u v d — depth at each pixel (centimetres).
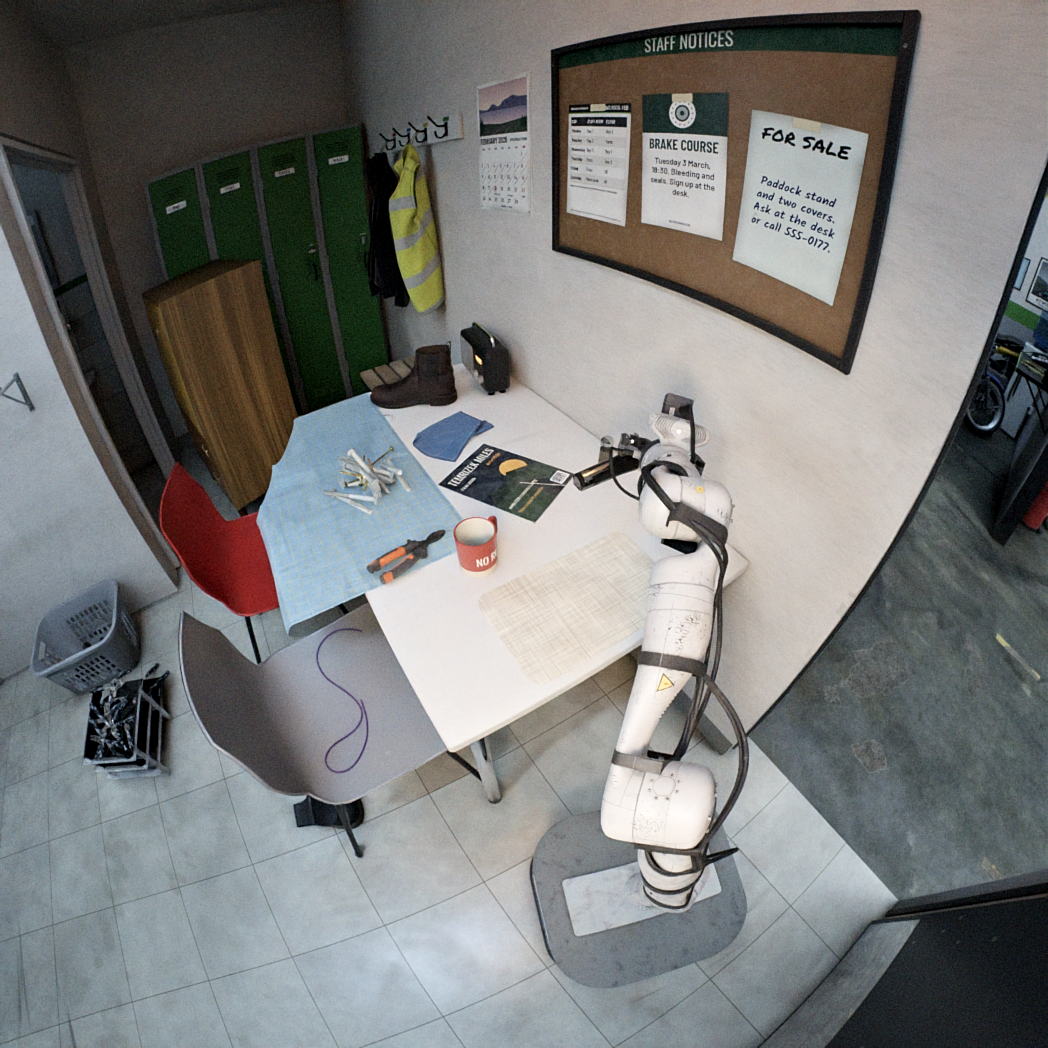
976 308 37.1
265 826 114.3
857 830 104.6
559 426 135.4
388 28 118.1
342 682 108.4
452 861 112.4
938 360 46.0
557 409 142.3
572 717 147.4
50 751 113.6
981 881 75.9
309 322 240.3
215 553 130.2
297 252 210.2
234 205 172.4
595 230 96.1
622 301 101.1
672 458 58.2
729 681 119.1
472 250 148.0
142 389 204.4
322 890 101.5
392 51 125.2
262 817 116.4
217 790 120.4
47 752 112.8
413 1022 73.1
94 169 131.5
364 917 96.8
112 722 113.0
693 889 56.6
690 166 66.2
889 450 59.6
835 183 46.0
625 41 57.3
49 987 52.6
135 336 205.0
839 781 119.1
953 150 28.7
